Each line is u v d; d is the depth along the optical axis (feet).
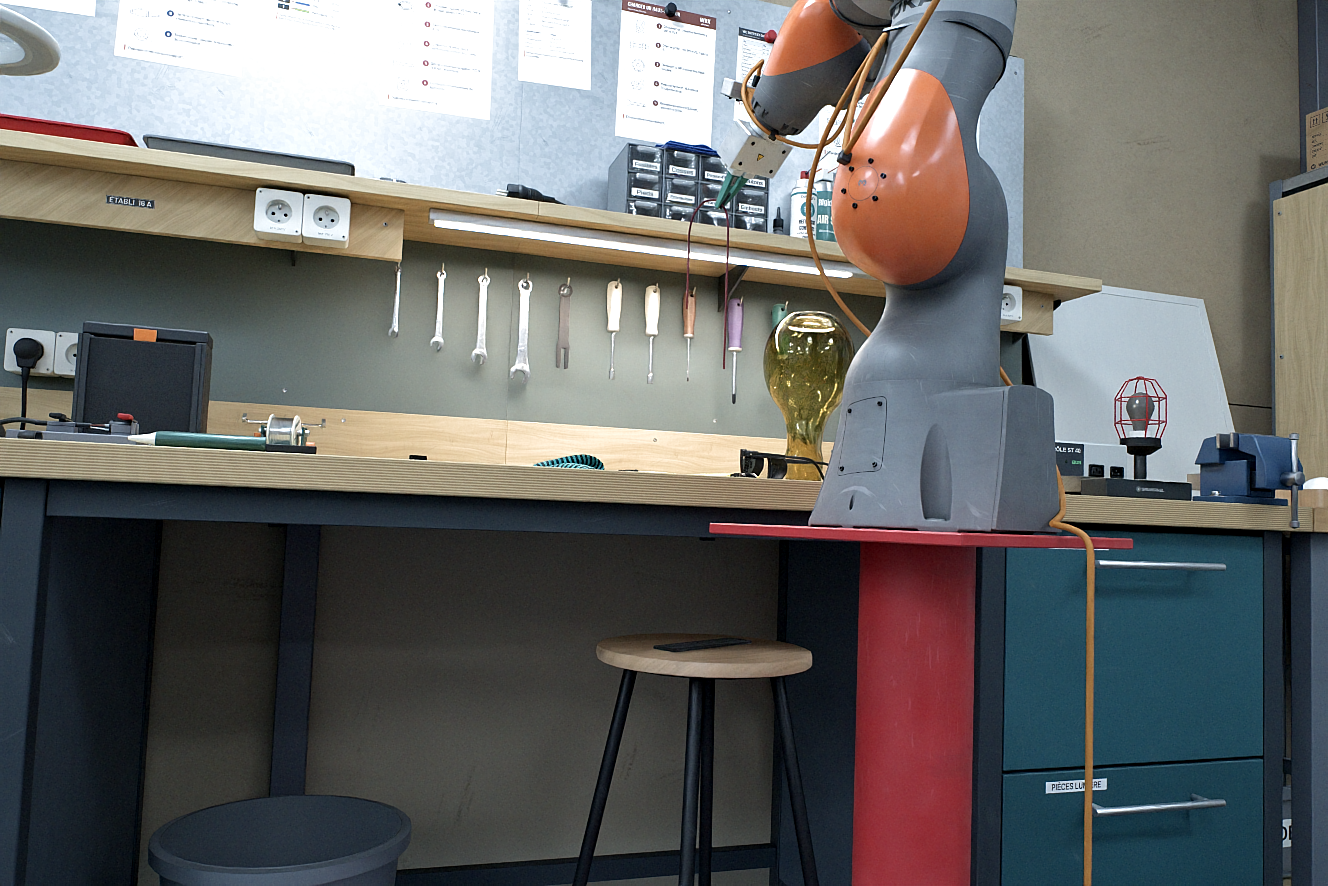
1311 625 5.196
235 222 5.169
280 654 5.794
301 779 5.790
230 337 5.711
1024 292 6.738
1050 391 7.544
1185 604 4.928
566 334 6.238
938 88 3.324
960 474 3.200
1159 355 8.041
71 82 5.522
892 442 3.297
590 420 6.365
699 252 5.882
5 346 5.346
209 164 4.945
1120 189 8.240
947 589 3.334
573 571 6.578
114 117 5.582
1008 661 4.576
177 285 5.637
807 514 4.311
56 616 3.642
